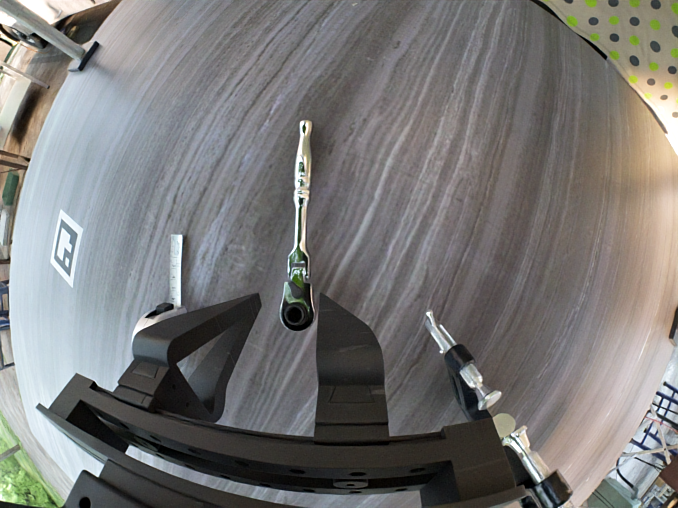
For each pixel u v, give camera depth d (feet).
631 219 0.544
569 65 0.530
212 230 0.630
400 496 0.636
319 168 0.608
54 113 0.666
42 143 0.676
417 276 0.606
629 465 2.689
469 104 0.577
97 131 0.646
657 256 0.532
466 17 0.554
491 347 0.602
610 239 0.558
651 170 0.514
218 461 0.167
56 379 0.720
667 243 0.521
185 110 0.622
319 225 0.614
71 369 0.702
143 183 0.638
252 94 0.609
